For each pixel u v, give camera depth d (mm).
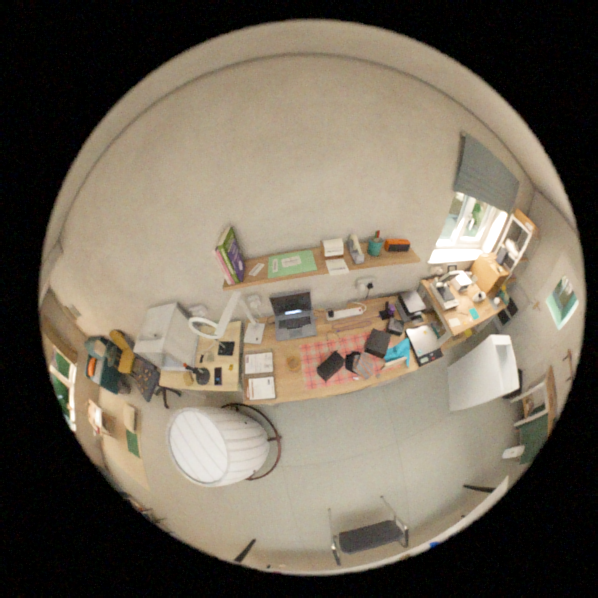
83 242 357
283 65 207
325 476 1043
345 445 1260
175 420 738
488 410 1042
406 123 455
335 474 1051
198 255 892
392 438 1233
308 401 1596
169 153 400
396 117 437
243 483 940
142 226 613
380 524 348
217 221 770
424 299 1730
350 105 411
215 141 455
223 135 445
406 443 1160
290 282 1213
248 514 631
